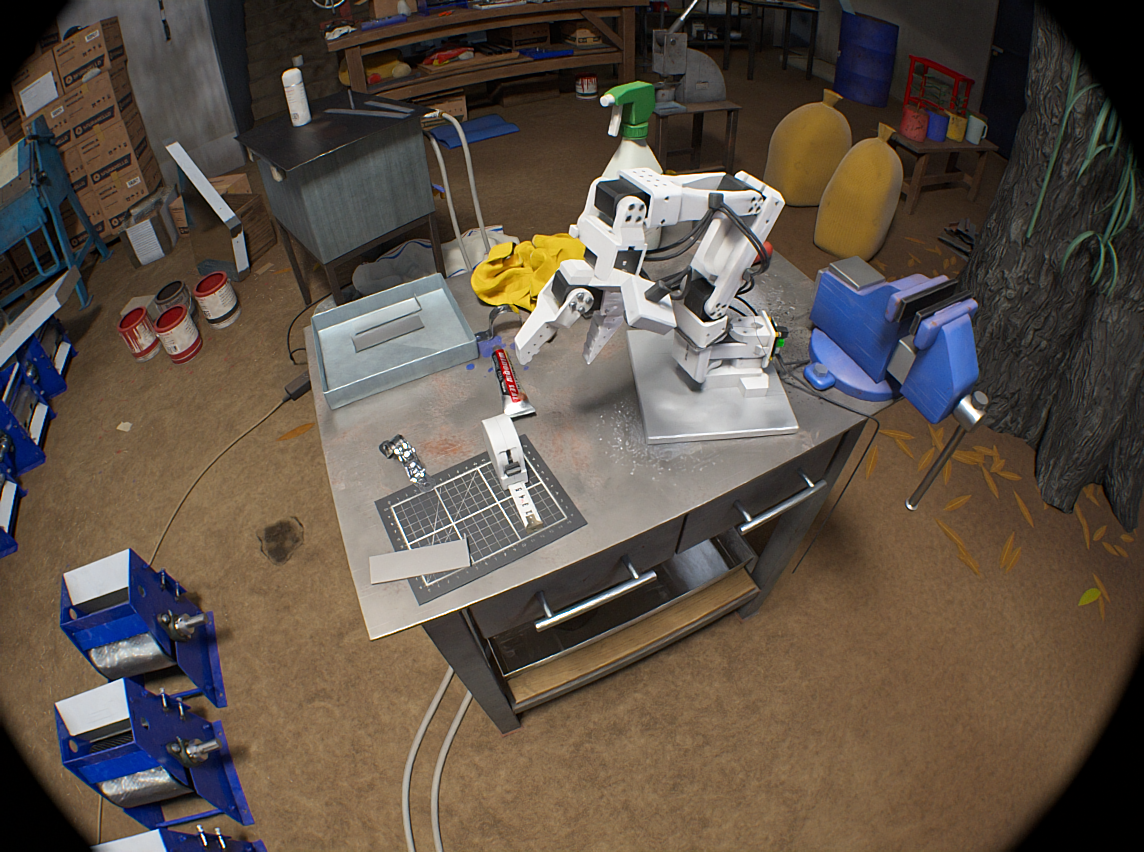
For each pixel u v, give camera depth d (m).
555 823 0.957
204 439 1.715
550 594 0.651
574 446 0.616
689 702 1.129
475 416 0.652
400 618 0.489
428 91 3.102
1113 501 1.259
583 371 0.693
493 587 0.509
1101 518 1.263
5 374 1.560
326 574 1.379
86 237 2.809
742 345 0.606
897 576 1.277
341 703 1.143
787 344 0.713
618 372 0.689
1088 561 1.173
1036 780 0.786
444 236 2.468
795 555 1.357
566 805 0.985
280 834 0.899
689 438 0.606
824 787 0.944
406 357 0.723
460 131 1.558
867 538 1.366
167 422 1.780
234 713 1.099
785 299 0.778
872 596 1.251
